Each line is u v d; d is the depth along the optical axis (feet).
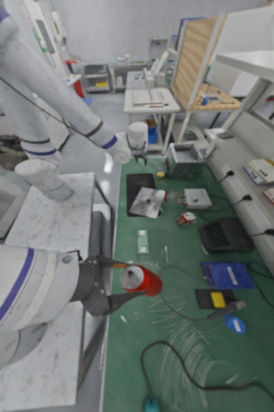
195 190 2.475
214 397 1.212
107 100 14.233
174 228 2.249
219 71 6.852
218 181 2.891
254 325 1.492
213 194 2.673
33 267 0.419
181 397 1.218
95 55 13.612
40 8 9.475
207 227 2.069
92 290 0.562
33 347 1.392
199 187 2.802
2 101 1.490
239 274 1.579
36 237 2.261
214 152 3.100
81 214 2.516
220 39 6.730
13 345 1.201
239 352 1.373
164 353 1.387
